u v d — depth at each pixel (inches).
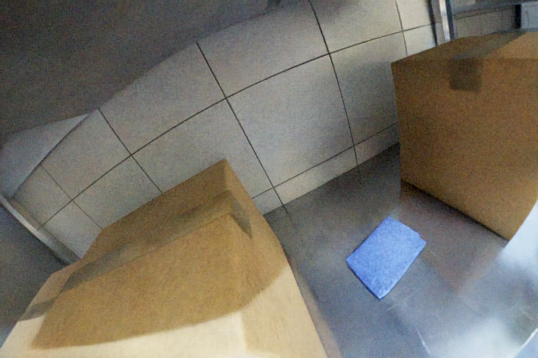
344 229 16.31
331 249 15.22
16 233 14.29
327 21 14.99
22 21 2.21
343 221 17.11
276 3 12.58
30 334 6.37
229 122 17.78
